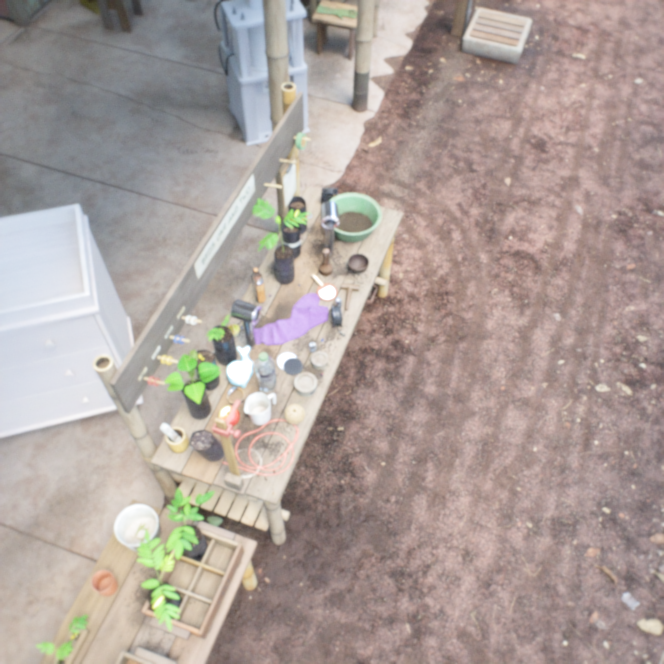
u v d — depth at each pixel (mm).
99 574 2368
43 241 2719
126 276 3786
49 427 3250
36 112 4553
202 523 2440
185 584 2397
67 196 4121
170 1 5367
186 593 2319
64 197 4115
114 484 3099
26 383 2797
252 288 2992
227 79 4426
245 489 2467
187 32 5135
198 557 2393
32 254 2679
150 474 3132
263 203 2762
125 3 5329
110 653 2290
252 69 4080
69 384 2893
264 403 2625
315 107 4680
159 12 5274
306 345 2830
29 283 2597
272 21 2832
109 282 3085
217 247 2510
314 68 4932
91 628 2331
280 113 3215
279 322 2866
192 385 2387
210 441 2389
